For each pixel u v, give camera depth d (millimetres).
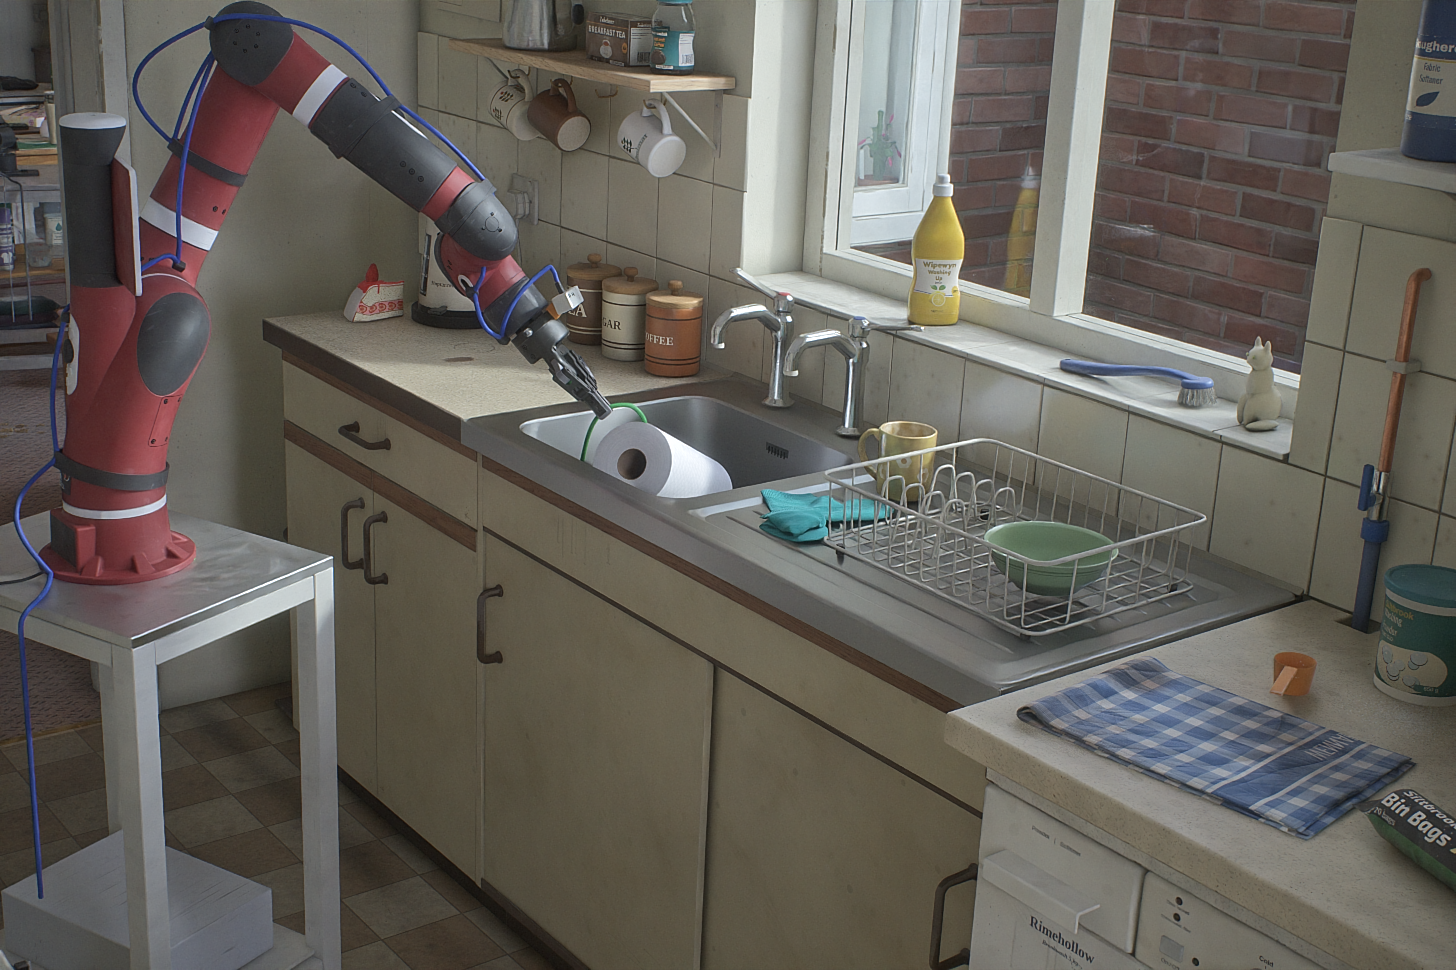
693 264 3248
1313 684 2083
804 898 2471
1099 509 2590
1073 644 2162
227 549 2701
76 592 2525
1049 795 1872
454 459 2994
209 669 3995
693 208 3223
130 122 3565
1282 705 2026
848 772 2356
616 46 3152
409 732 3276
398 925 3214
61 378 6280
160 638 2439
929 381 2822
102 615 2456
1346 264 2221
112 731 2988
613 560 2667
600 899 2852
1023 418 2679
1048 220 2761
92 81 3531
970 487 2693
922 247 2840
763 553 2398
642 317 3237
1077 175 2734
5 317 6386
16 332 6279
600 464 2720
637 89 3017
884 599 2285
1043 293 2791
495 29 3654
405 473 3137
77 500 2561
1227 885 1707
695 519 2508
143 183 3625
